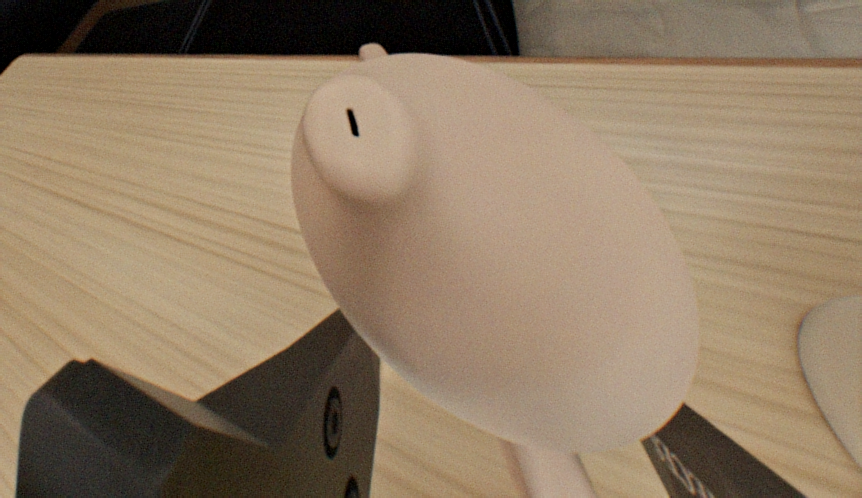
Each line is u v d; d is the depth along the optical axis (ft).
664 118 0.405
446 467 0.292
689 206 0.346
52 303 0.538
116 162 0.704
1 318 0.554
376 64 0.265
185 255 0.511
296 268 0.442
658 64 0.448
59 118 0.901
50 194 0.713
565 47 1.132
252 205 0.526
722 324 0.290
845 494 0.226
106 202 0.640
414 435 0.311
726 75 0.411
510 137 0.185
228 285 0.459
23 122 0.956
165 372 0.417
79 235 0.611
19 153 0.859
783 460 0.241
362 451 0.192
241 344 0.408
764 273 0.300
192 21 2.647
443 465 0.294
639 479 0.256
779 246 0.307
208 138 0.655
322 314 0.398
